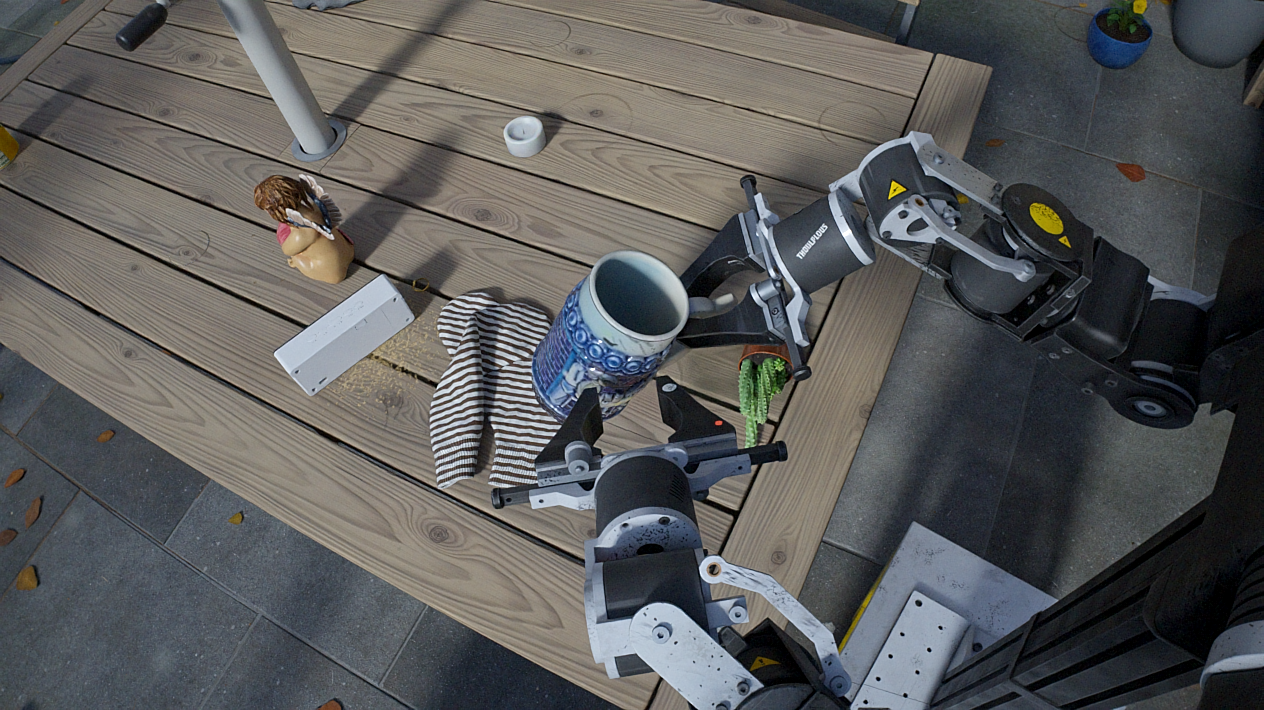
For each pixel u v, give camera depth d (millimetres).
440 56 1108
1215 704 219
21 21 2819
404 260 910
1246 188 1746
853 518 1443
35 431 1743
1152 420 505
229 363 860
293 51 1171
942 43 2107
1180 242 1685
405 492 756
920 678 850
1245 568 250
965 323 1634
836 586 1381
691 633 341
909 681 849
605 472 444
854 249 514
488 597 694
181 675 1406
